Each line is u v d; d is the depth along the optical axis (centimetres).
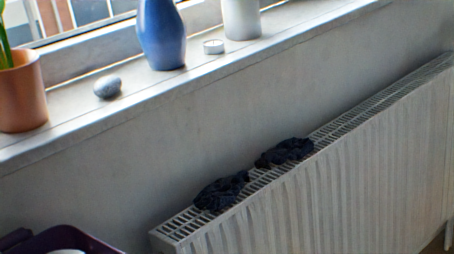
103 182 95.8
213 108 109.5
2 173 78.9
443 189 177.1
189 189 110.8
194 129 107.4
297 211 122.6
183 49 102.0
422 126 153.0
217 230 105.8
